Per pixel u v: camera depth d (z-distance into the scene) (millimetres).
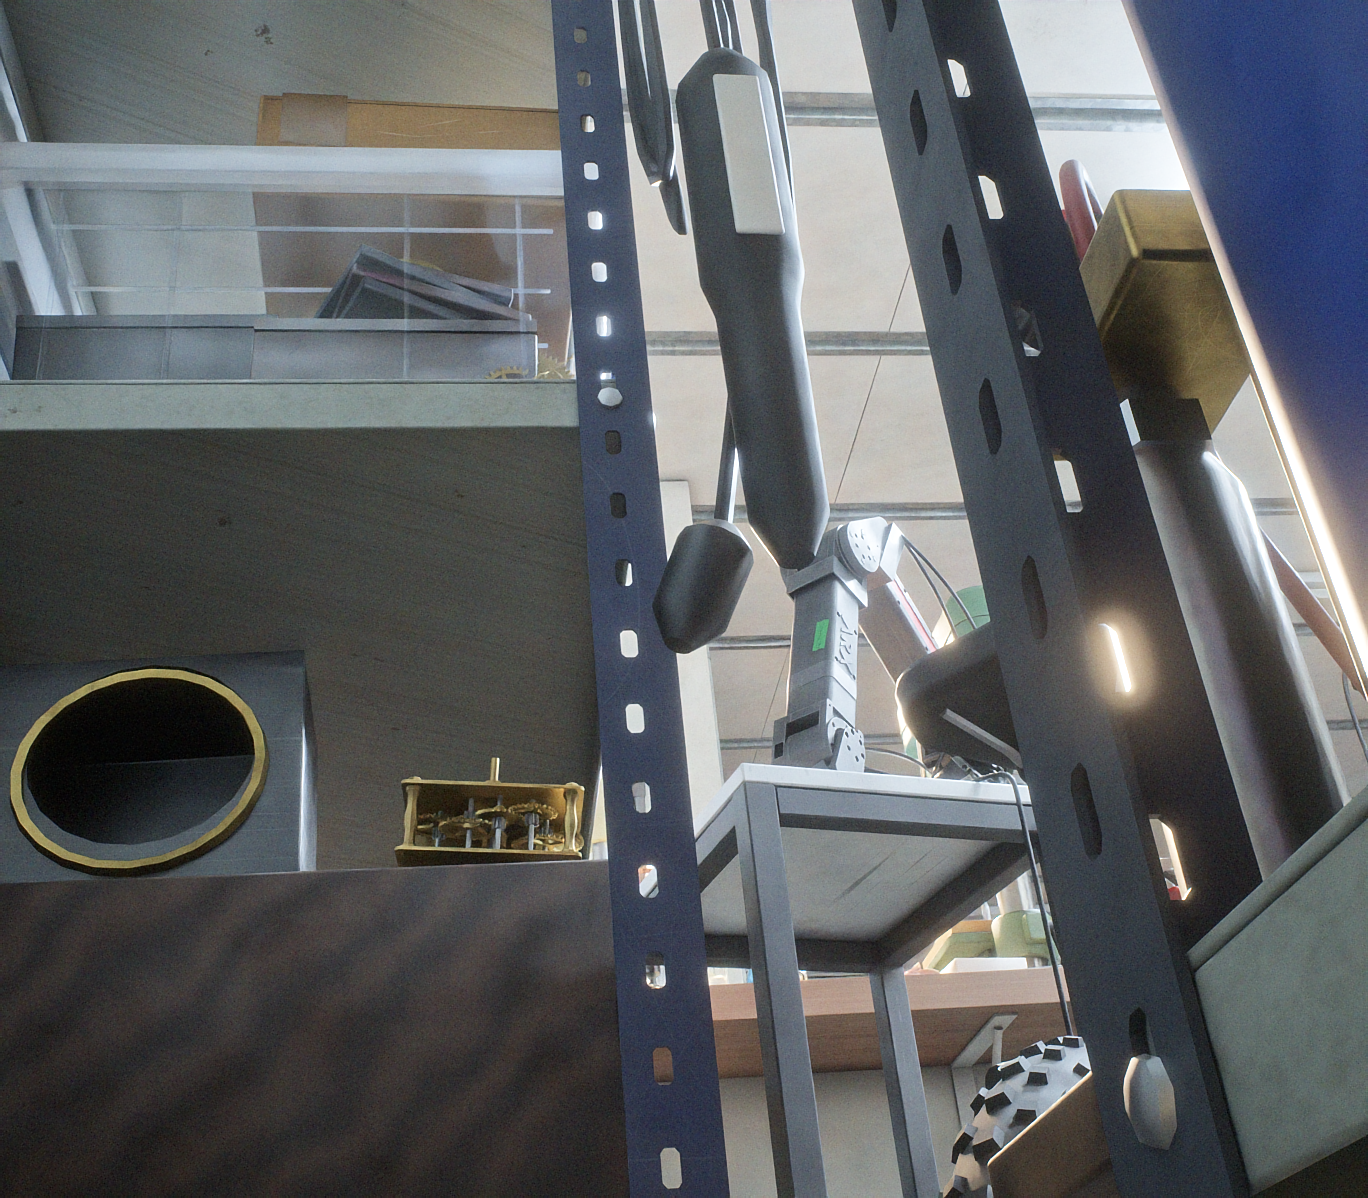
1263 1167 192
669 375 3541
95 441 804
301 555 906
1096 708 234
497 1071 652
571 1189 630
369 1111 639
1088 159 3093
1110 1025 231
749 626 4506
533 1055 657
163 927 671
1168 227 476
